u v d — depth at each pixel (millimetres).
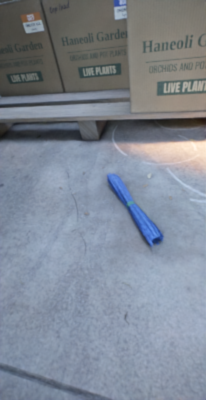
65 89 1059
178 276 479
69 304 471
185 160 757
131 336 413
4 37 947
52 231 621
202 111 743
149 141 874
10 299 498
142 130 942
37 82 1068
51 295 491
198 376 360
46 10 837
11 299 498
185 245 530
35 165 872
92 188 725
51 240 599
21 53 980
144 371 374
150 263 510
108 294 474
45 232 622
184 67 659
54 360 404
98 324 436
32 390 378
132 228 588
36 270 541
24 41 940
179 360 378
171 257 513
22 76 1061
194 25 581
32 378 393
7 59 1016
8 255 585
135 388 360
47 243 594
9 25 907
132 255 531
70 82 1028
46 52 954
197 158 755
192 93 708
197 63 644
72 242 584
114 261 527
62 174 804
